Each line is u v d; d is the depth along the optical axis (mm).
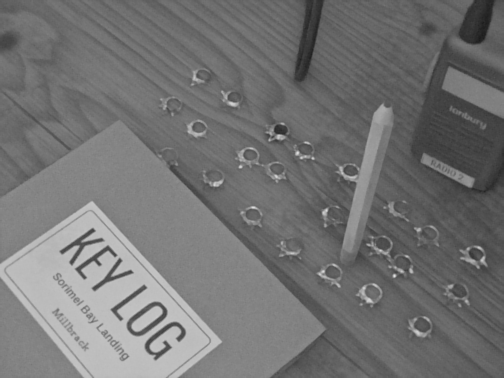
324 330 532
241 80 646
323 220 591
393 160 616
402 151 619
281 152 616
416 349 548
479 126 553
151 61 653
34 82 641
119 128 600
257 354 523
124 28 668
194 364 519
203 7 680
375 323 555
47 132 620
